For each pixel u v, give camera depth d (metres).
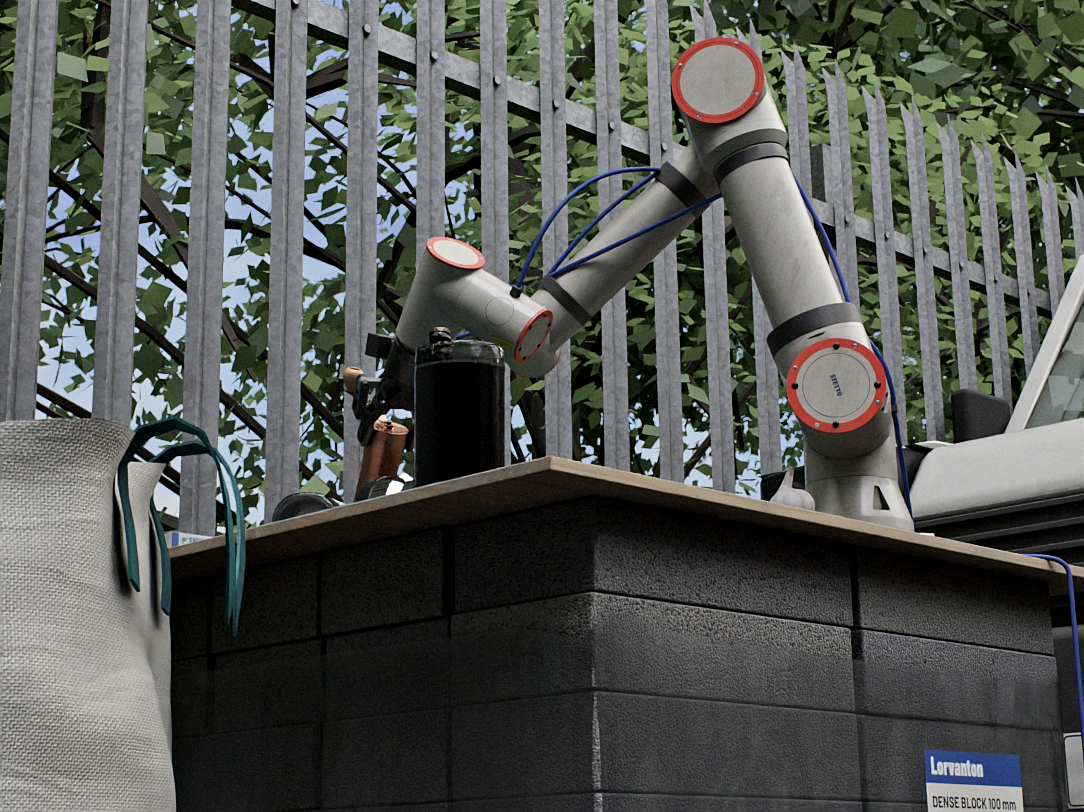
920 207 4.395
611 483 1.836
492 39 3.421
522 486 1.843
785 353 2.206
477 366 2.009
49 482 1.587
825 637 2.116
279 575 2.235
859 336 2.197
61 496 1.587
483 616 1.962
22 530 1.563
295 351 2.942
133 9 2.851
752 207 2.257
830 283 2.230
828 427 2.151
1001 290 4.575
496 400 2.014
